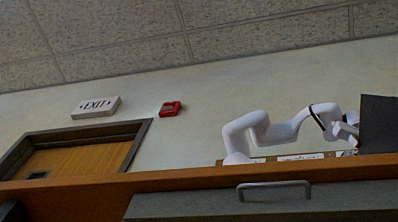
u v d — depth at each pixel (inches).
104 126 101.30
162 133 92.13
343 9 105.20
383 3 102.53
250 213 26.42
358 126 49.90
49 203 34.27
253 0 108.18
